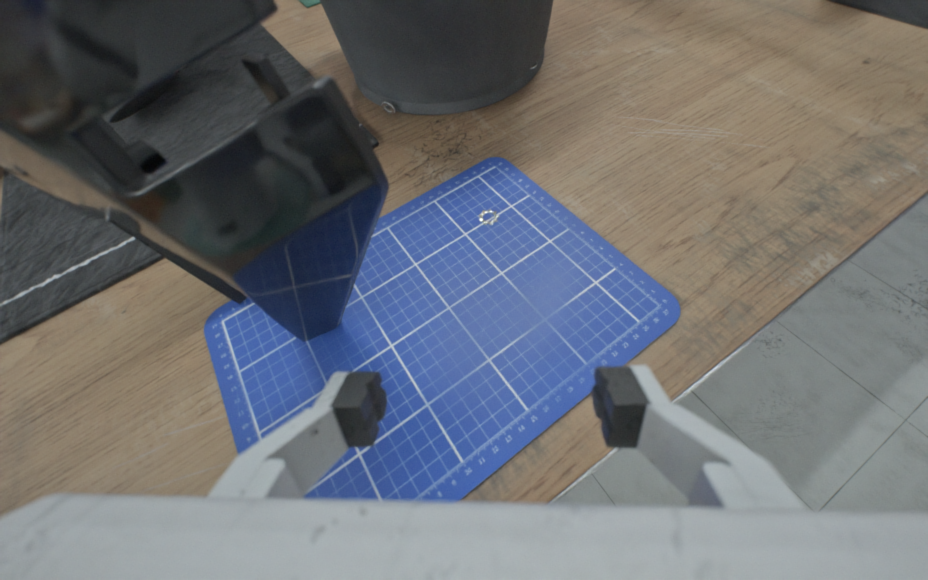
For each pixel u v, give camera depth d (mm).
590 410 205
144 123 412
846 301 1084
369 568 52
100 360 254
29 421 235
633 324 227
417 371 225
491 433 201
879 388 949
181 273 291
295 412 218
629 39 415
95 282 289
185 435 220
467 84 343
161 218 98
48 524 62
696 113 334
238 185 96
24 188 367
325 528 57
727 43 391
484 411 208
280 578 52
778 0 429
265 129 86
